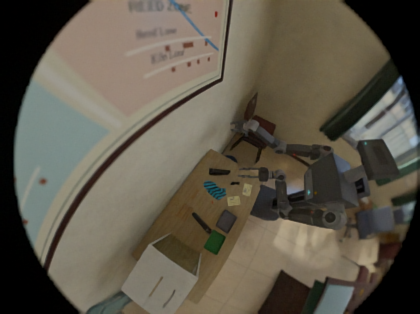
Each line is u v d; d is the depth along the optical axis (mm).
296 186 1590
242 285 872
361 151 246
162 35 144
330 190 369
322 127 1100
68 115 86
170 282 270
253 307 696
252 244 1143
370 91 408
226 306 716
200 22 179
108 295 310
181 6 112
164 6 92
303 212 484
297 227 1252
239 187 781
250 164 1739
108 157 195
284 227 1256
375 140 197
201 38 225
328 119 1020
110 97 143
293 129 1478
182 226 617
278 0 310
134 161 291
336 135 978
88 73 84
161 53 174
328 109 939
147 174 378
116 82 137
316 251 1042
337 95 756
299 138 1522
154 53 162
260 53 739
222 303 739
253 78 1008
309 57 680
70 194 124
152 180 425
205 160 877
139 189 370
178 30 159
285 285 723
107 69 108
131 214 379
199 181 781
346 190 312
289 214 568
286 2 344
